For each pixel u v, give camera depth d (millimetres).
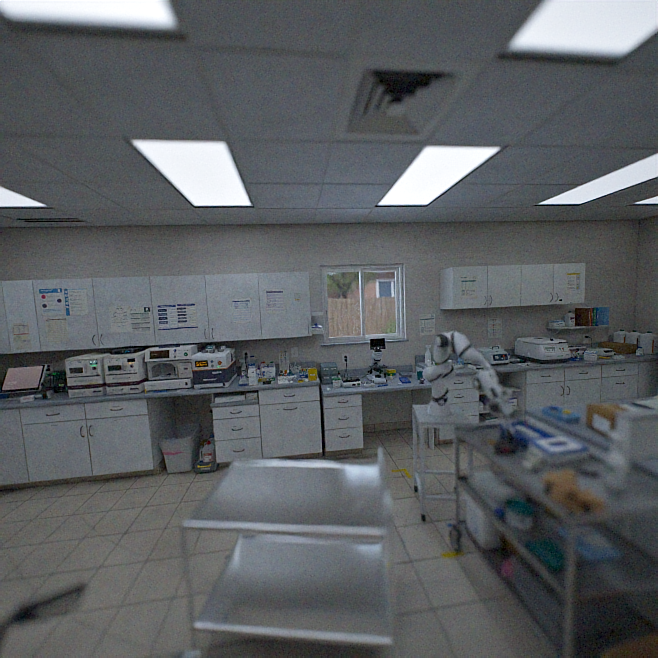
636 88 1421
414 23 1037
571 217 3761
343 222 3526
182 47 1094
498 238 3829
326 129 1641
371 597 1443
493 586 1709
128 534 2237
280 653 1425
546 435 1697
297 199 2698
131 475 3021
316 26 1032
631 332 3902
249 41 1079
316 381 3058
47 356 3297
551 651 1211
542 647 1403
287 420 3064
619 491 1233
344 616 1360
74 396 2841
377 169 2163
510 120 1633
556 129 1743
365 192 2601
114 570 1928
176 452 3019
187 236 3372
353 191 2566
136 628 1567
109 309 3035
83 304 3000
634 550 1319
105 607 1687
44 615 881
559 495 1183
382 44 1116
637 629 1278
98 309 3023
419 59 1198
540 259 3924
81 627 1585
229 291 3164
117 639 1518
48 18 975
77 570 1943
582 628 1289
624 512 1111
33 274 3215
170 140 1702
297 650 1435
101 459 2872
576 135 1819
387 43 1112
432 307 3796
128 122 1506
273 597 1464
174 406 3507
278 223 3461
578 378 3442
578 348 3843
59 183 2160
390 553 1190
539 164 2198
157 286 3073
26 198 2435
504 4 984
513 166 2212
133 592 1770
